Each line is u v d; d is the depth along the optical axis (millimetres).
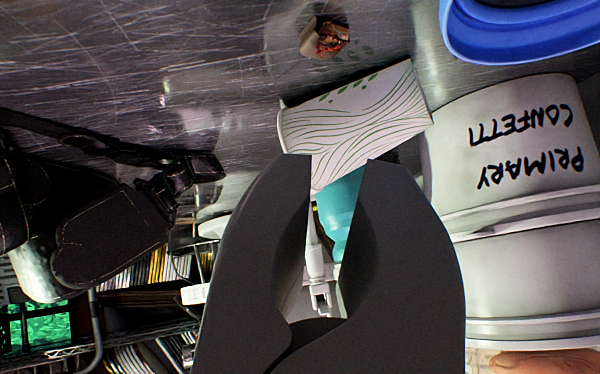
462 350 99
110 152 366
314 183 337
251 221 121
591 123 515
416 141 525
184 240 1179
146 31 228
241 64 276
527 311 368
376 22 255
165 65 263
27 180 359
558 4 260
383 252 115
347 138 306
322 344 98
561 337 355
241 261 111
